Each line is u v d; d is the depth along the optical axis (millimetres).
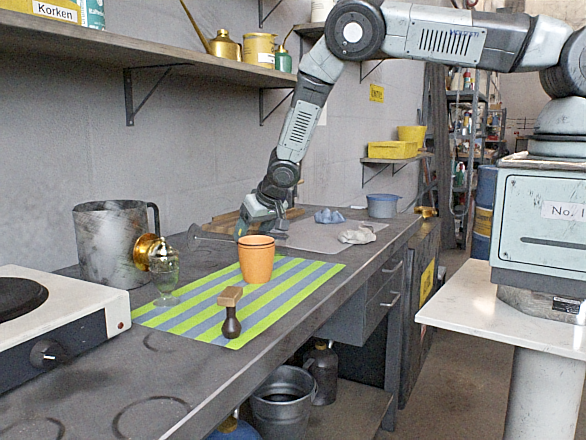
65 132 999
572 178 593
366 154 2989
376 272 1309
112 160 1126
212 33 1428
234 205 1641
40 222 967
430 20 684
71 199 1031
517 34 656
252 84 1571
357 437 1496
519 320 668
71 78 998
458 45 691
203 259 1084
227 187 1590
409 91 3921
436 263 2350
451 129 4749
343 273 986
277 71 1345
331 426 1553
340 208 1774
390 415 1780
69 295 657
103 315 638
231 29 1516
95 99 1062
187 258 1091
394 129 3582
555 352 588
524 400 751
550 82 707
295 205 1836
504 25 660
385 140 3375
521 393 756
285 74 1391
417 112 4298
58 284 702
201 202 1466
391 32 709
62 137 994
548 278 634
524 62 666
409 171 4227
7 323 560
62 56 931
